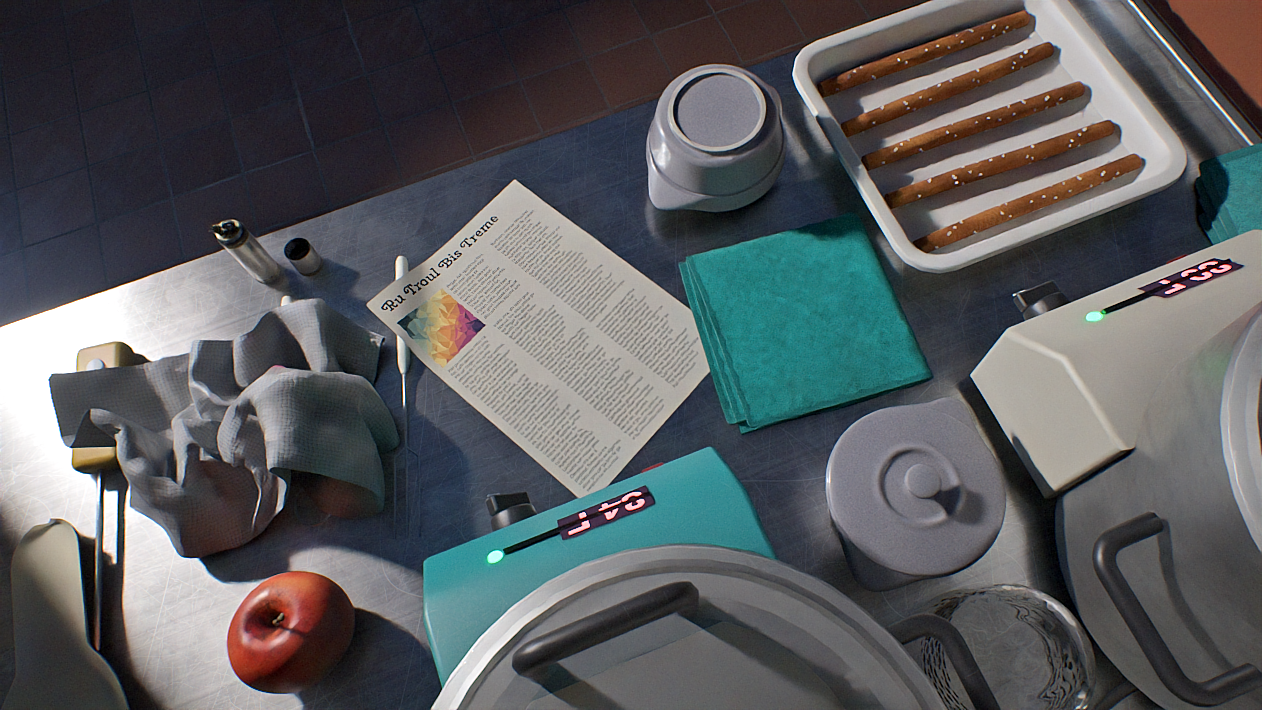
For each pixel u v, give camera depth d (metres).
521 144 1.749
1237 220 0.577
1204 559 0.358
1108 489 0.437
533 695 0.383
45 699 0.499
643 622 0.284
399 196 0.633
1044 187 0.606
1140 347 0.437
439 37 1.871
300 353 0.561
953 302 0.579
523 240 0.612
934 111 0.635
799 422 0.551
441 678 0.392
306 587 0.474
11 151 1.803
